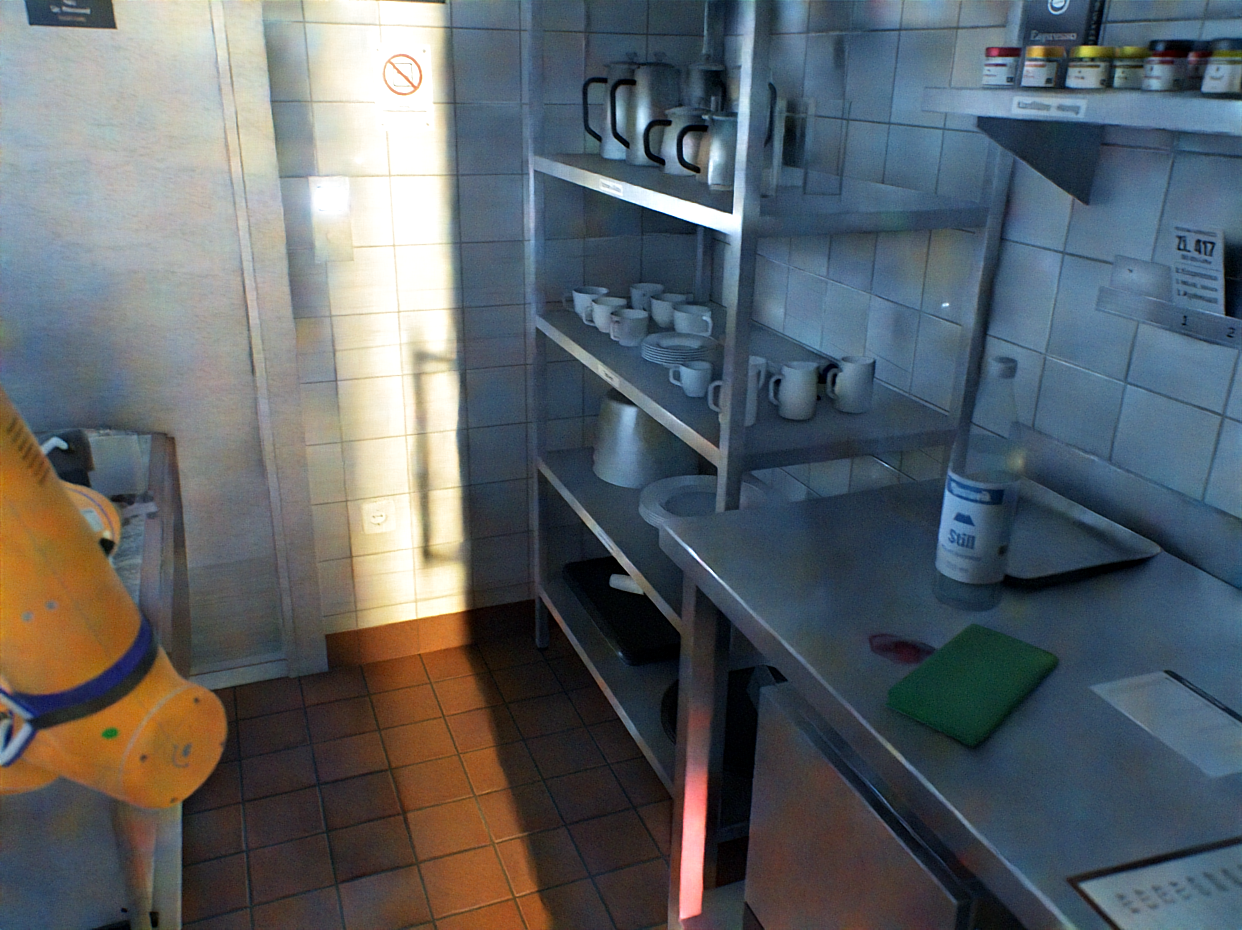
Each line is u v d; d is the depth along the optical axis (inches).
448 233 92.31
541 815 83.52
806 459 62.76
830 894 51.89
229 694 98.46
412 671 102.64
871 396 68.43
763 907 59.39
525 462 102.97
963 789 35.52
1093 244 56.37
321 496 96.37
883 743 37.96
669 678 88.18
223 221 87.95
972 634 43.80
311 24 82.65
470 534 103.48
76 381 88.07
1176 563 52.17
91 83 81.16
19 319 84.92
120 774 31.21
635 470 91.07
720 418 65.85
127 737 31.09
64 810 61.01
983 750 37.56
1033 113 45.88
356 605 101.54
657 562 78.04
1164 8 50.85
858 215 58.18
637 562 77.97
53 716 29.82
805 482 87.58
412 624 104.34
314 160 86.14
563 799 85.37
